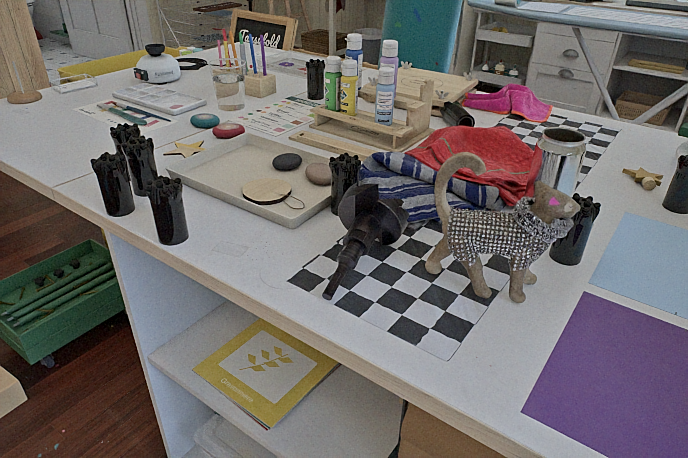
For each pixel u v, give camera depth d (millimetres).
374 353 522
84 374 1586
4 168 891
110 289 1656
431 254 619
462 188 740
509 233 553
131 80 1288
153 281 970
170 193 638
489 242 561
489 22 3888
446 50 2443
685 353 530
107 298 1658
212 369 978
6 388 1435
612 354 527
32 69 3124
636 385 493
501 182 756
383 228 652
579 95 3345
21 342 1465
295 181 831
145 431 1421
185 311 1068
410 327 554
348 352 526
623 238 712
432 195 742
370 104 1167
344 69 944
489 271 642
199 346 1043
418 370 504
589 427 452
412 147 965
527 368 509
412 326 556
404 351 525
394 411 919
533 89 3494
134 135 794
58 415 1459
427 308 581
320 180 810
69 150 926
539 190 547
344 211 663
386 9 2453
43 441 1389
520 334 549
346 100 970
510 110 1128
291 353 1016
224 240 690
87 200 774
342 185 718
